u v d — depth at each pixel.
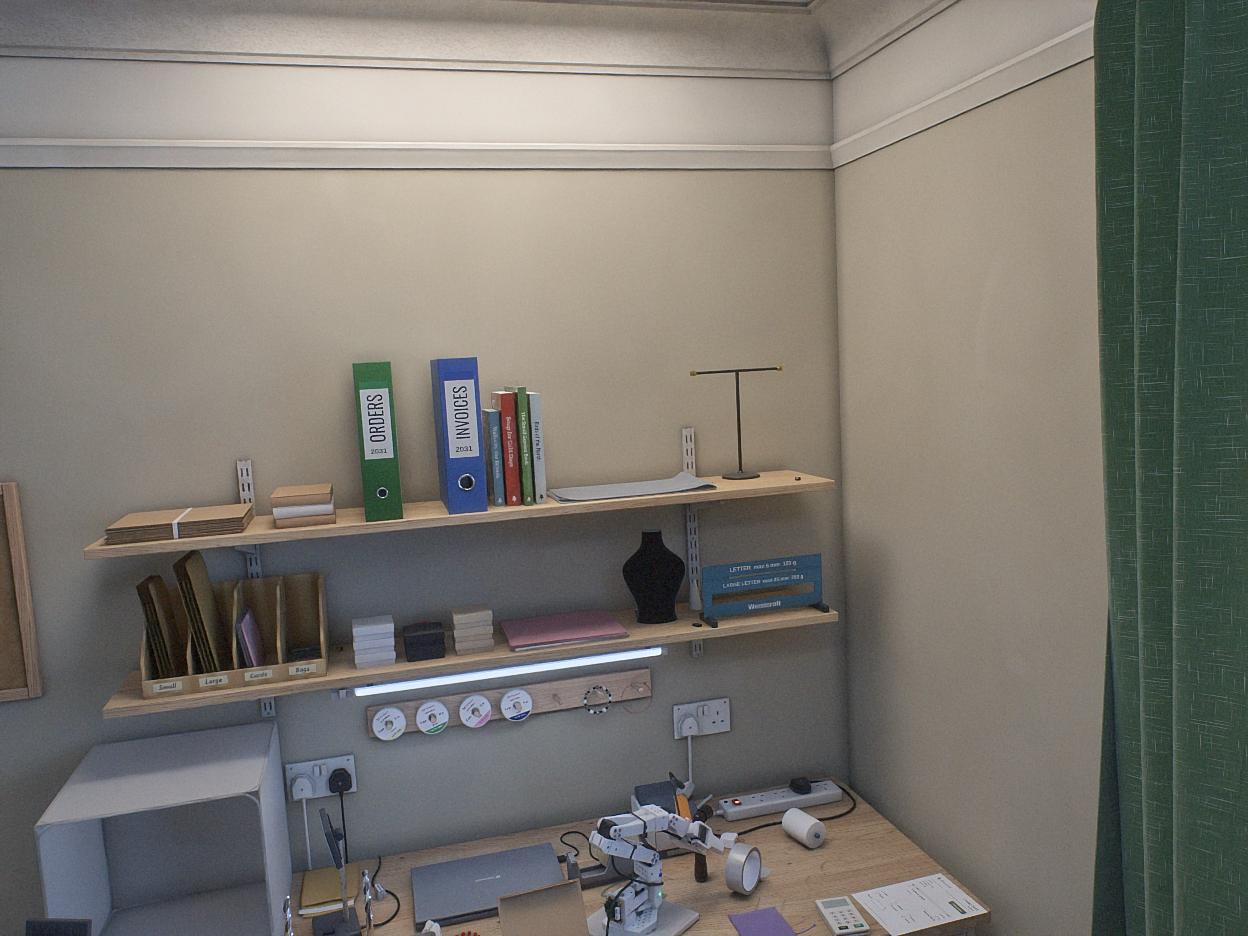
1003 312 1.722
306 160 1.956
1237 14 1.052
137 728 1.992
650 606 2.111
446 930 1.844
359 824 2.136
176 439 1.954
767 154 2.212
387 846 2.158
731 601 2.260
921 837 2.141
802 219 2.268
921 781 2.122
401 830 2.163
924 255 1.946
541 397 2.146
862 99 2.130
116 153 1.859
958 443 1.886
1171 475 1.166
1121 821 1.300
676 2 2.016
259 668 1.825
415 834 2.172
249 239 1.952
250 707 2.048
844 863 2.009
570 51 2.064
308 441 2.023
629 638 2.005
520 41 2.028
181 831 2.000
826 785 2.305
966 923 1.809
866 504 2.258
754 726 2.373
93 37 1.825
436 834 2.185
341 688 1.867
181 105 1.894
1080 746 1.621
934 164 1.888
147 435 1.939
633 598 2.254
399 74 1.996
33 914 1.976
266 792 1.781
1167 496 1.170
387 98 1.995
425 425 2.084
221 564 2.002
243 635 1.836
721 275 2.229
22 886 1.965
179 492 1.966
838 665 2.418
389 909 1.926
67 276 1.872
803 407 2.319
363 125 1.988
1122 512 1.247
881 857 2.025
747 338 2.262
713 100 2.181
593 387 2.175
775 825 2.184
